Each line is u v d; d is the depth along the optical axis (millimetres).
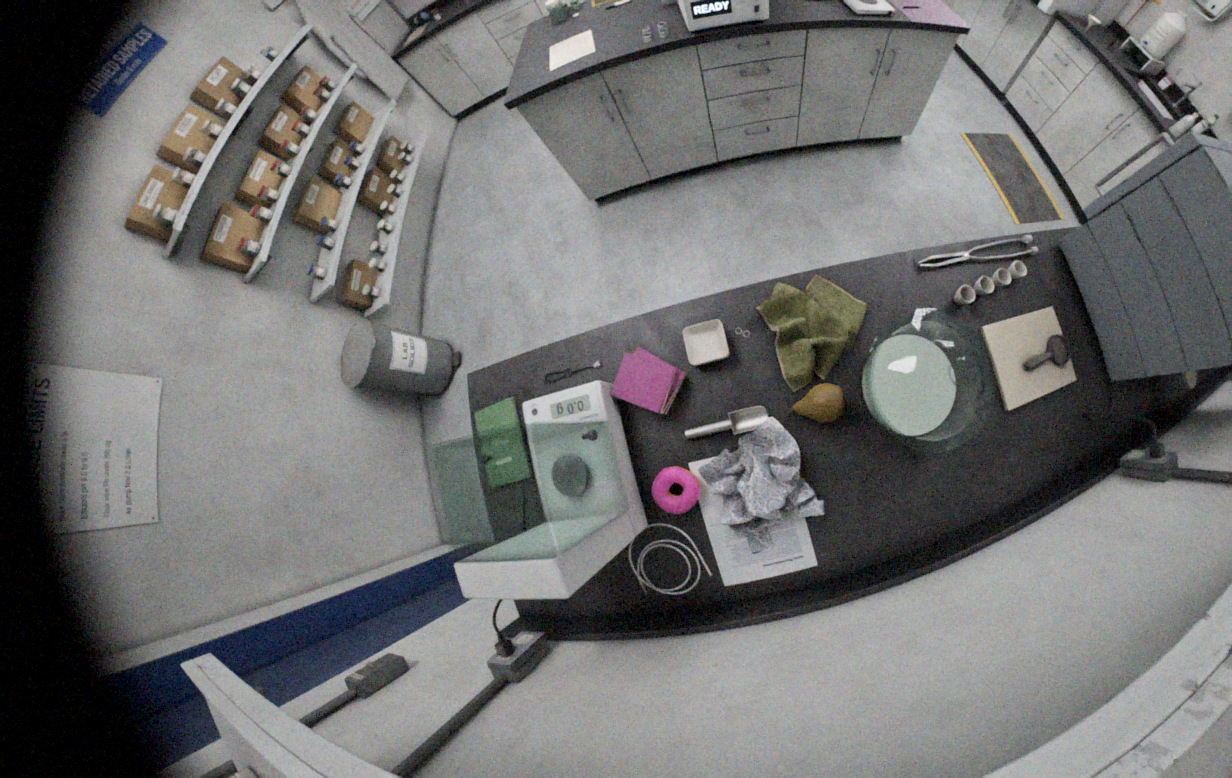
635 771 208
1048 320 652
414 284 1660
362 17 820
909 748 192
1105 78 1011
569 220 1755
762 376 662
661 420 652
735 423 645
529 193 1816
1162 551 255
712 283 1651
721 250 1681
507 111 2018
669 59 971
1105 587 269
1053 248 700
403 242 1562
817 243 1676
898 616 423
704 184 1760
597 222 1742
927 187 1733
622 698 337
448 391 1599
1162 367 460
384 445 1249
